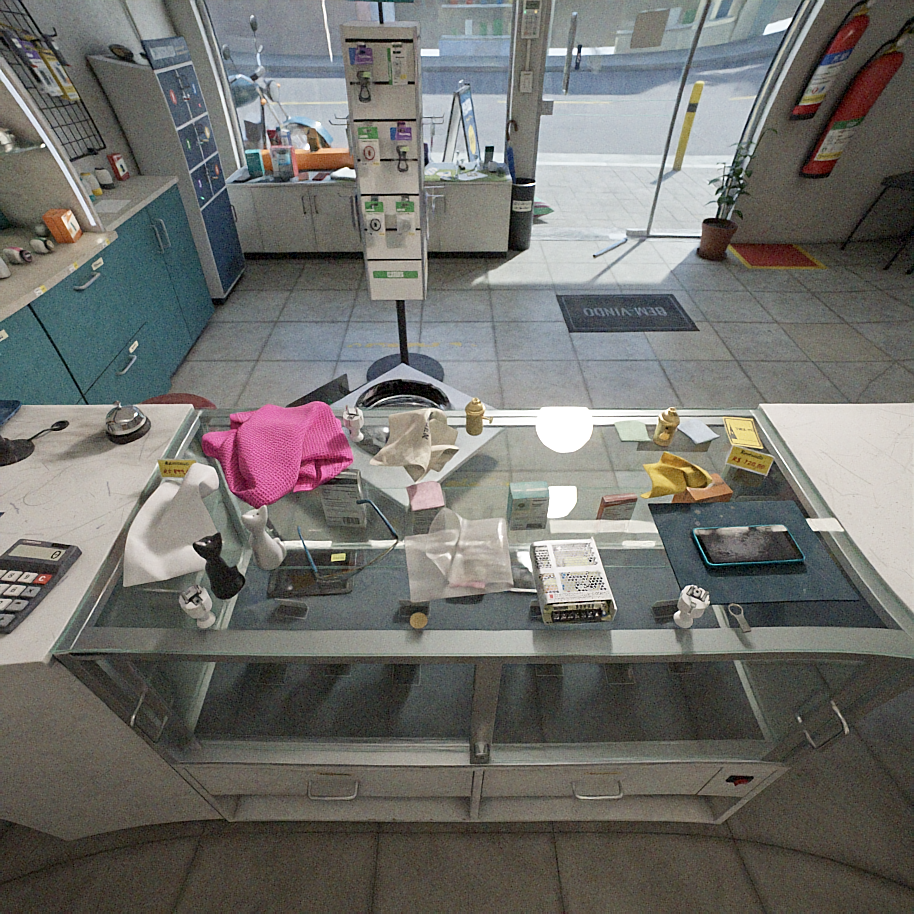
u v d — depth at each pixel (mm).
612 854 1324
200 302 3094
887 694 797
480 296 3614
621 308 3471
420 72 2054
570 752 1038
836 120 3689
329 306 3508
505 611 1275
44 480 964
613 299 3565
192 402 1628
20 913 1323
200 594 720
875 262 4026
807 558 829
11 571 800
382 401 2286
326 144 5214
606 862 1312
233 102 3912
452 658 730
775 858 1342
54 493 940
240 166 4027
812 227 4266
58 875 1346
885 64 3540
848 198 4139
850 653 726
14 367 1690
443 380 2879
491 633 750
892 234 4335
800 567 816
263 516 769
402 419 1025
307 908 1257
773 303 3553
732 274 3891
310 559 799
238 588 782
